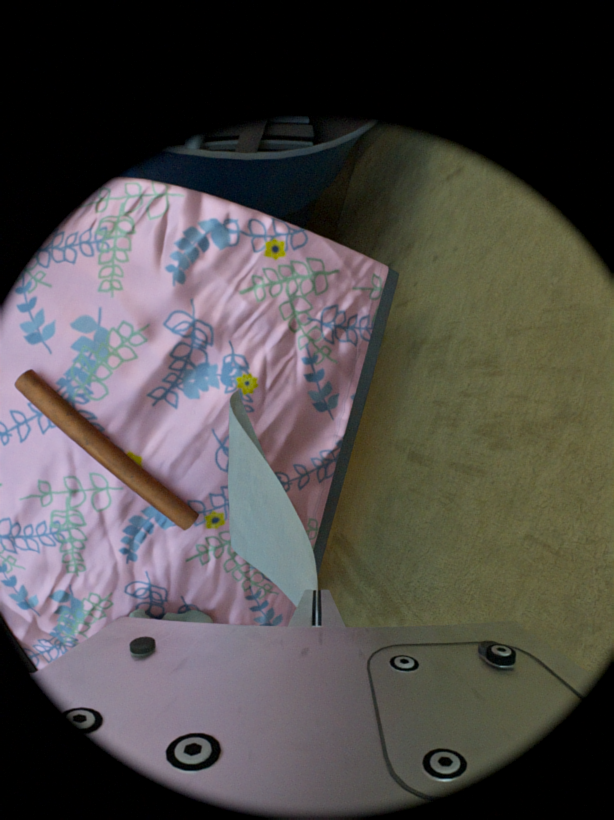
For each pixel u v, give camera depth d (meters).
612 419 0.172
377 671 0.062
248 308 0.285
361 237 0.653
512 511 0.232
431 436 0.338
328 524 0.370
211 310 0.276
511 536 0.229
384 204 0.563
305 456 0.339
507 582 0.223
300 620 0.136
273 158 0.305
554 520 0.199
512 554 0.225
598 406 0.181
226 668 0.063
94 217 0.223
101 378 0.261
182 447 0.297
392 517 0.378
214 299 0.274
